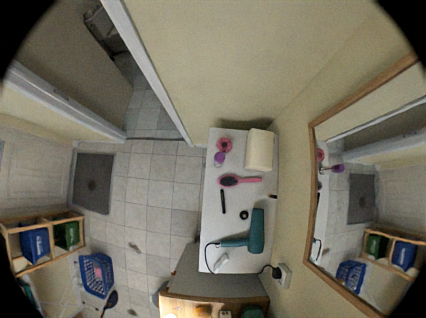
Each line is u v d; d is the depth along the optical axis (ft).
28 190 2.797
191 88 1.885
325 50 0.929
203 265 2.112
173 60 1.345
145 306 4.165
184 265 2.834
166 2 0.680
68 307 3.057
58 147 4.117
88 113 3.057
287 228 1.823
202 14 0.808
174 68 1.476
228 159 2.369
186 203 4.867
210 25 0.915
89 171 4.936
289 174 1.974
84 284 3.468
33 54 1.163
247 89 1.818
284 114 2.199
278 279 1.555
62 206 4.377
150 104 5.386
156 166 5.031
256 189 2.306
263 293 1.944
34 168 3.079
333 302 0.696
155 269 4.472
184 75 1.608
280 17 0.750
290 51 1.071
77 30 1.936
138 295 4.244
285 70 1.345
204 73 1.566
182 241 4.670
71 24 1.683
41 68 1.474
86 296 4.026
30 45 0.949
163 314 1.675
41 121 2.575
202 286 2.148
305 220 1.442
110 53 5.799
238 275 2.568
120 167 5.003
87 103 3.176
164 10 0.749
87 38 2.360
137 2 0.635
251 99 2.051
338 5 0.483
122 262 4.457
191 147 5.146
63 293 3.141
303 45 0.959
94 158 5.019
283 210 2.033
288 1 0.599
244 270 2.104
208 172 2.335
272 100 1.996
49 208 3.672
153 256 4.552
